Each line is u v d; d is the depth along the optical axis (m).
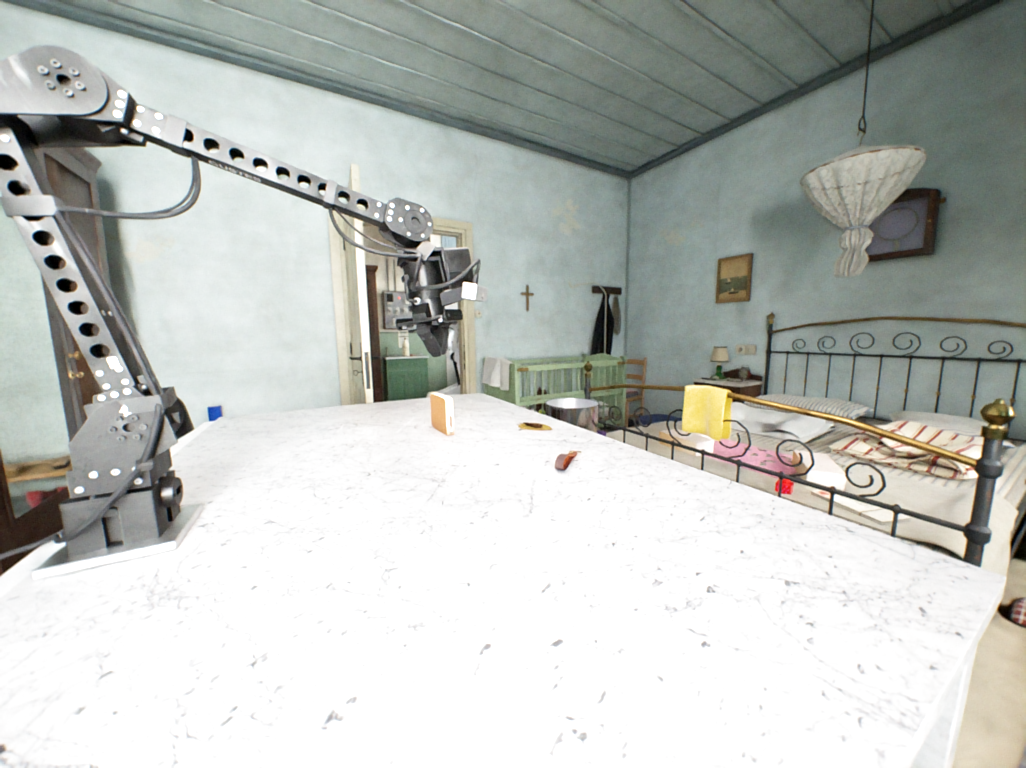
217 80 2.255
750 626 0.330
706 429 1.380
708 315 3.408
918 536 0.974
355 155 2.692
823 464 1.365
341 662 0.298
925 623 0.329
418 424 1.097
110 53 2.009
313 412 1.280
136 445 0.444
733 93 2.663
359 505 0.576
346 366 2.807
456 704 0.263
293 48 2.203
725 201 3.189
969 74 1.965
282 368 2.604
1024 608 1.385
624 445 0.874
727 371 3.260
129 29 1.992
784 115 2.750
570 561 0.430
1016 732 0.996
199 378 2.372
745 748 0.232
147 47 2.081
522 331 3.594
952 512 1.079
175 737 0.240
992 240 1.947
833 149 2.512
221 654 0.305
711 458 1.636
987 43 1.901
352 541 0.475
